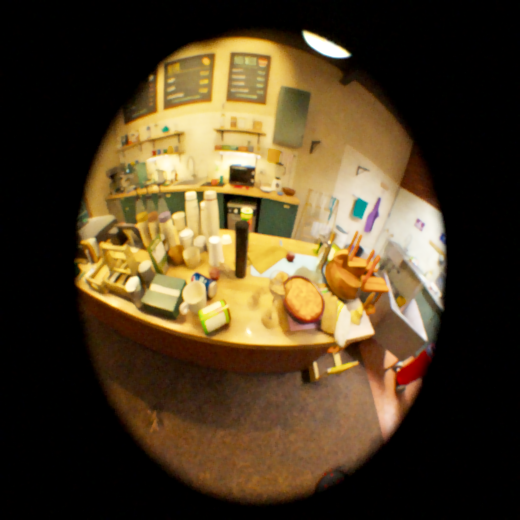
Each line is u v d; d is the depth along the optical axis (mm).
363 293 806
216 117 1536
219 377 1019
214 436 679
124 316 651
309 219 2561
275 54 984
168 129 1423
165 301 407
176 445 540
